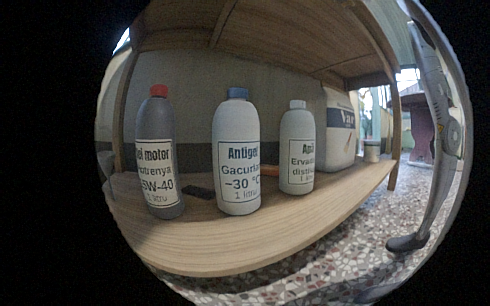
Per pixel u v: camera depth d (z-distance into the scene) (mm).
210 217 188
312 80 885
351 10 276
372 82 758
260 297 117
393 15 1001
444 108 131
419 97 813
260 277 193
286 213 230
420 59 164
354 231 365
